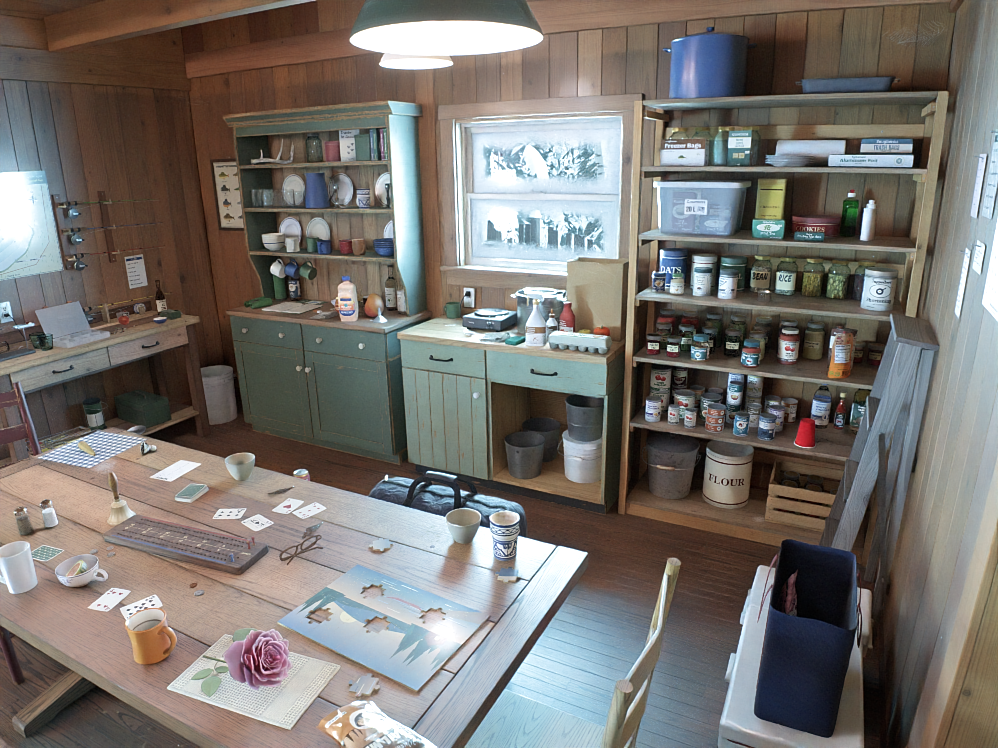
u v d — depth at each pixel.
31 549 1.834
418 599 1.609
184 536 1.857
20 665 2.428
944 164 2.503
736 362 3.091
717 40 2.694
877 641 2.493
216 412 4.758
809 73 2.876
